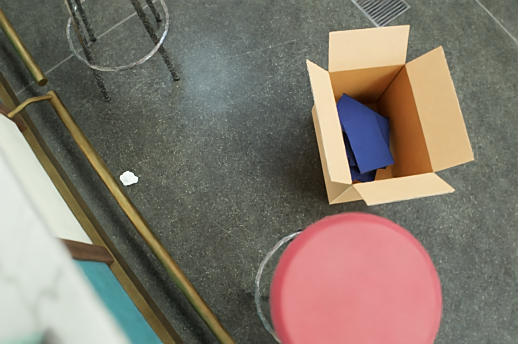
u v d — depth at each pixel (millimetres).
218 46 1744
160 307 1493
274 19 1781
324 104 1259
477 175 1639
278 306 782
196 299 1293
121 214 1569
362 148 1475
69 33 1462
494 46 1784
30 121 1611
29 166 1260
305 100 1695
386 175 1621
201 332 1476
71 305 466
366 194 1198
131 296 1385
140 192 1591
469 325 1500
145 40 1744
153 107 1673
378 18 1808
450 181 1630
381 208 1598
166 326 1398
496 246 1573
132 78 1701
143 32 1753
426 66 1308
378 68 1376
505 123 1697
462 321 1503
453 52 1769
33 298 466
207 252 1544
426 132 1304
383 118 1516
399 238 811
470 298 1524
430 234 1579
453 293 1527
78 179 1596
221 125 1661
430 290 788
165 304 1496
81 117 1656
